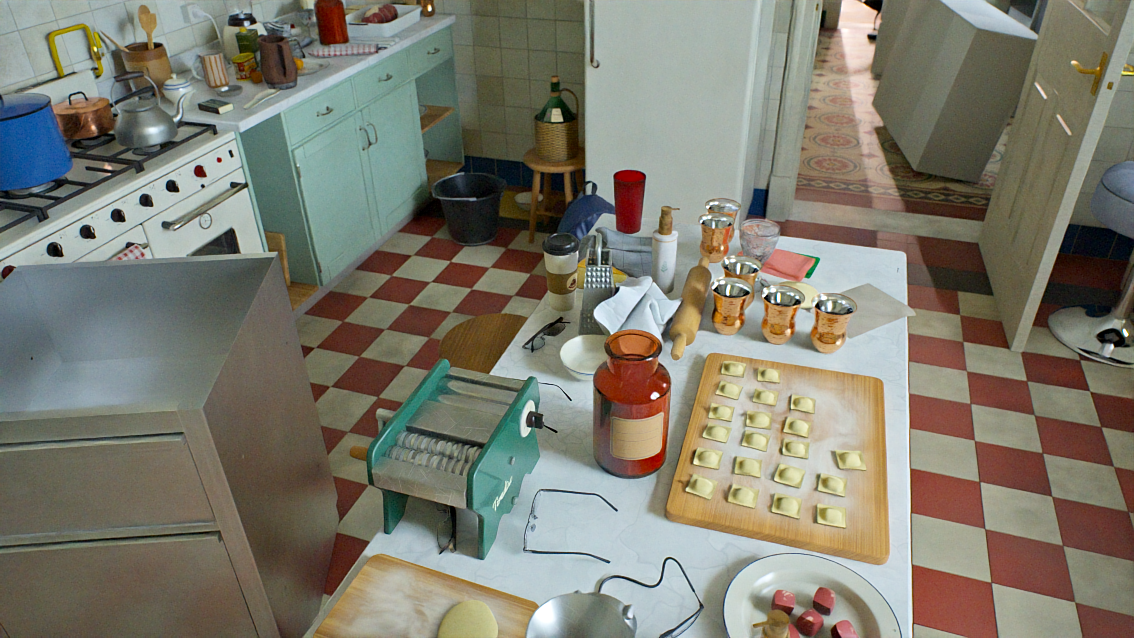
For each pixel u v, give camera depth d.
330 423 2.768
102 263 1.876
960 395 2.821
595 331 1.712
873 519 1.244
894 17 5.811
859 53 6.571
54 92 2.669
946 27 4.308
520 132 4.261
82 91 2.766
